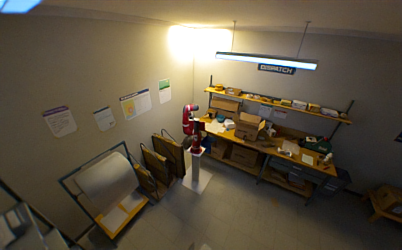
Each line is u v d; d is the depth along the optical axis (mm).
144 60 1901
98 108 1555
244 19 1590
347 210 2170
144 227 1933
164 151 2455
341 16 1018
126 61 1681
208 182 2628
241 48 2355
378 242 1745
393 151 1854
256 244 1795
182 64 2650
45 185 1284
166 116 2691
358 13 869
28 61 966
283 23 1657
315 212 2158
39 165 1206
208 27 2445
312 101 2162
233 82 2701
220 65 2680
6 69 875
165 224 1982
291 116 2429
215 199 2342
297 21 1445
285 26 1872
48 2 853
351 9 813
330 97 2013
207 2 978
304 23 1518
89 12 1187
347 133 2090
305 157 2049
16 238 667
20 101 990
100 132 1655
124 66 1678
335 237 1840
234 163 2803
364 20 1022
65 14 1061
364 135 1978
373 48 1546
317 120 2241
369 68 1646
